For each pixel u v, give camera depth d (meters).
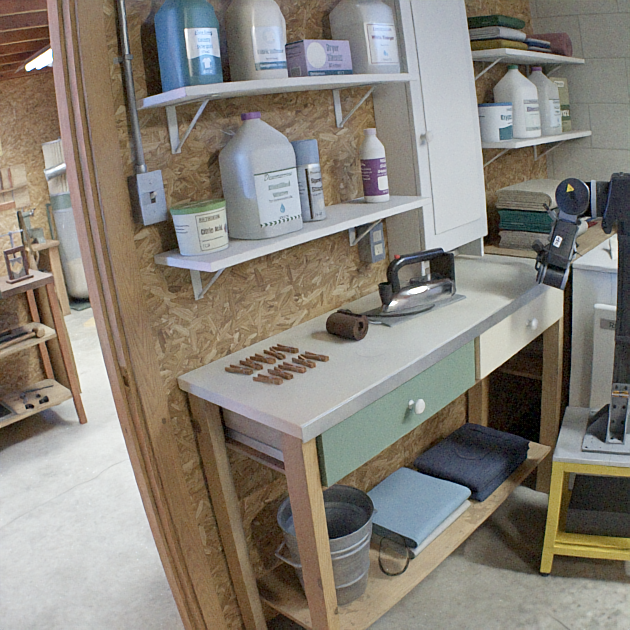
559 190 1.537
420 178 1.750
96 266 1.296
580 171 2.556
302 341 1.563
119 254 1.275
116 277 1.278
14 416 3.039
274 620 1.786
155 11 1.245
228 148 1.338
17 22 3.129
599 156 2.464
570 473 2.125
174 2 1.126
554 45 2.219
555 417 2.096
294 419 1.170
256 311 1.584
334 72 1.431
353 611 1.518
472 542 2.025
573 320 1.963
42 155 5.484
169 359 1.419
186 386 1.414
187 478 1.497
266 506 1.703
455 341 1.470
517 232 2.163
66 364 3.182
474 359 1.565
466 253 2.129
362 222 1.486
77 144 1.215
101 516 2.424
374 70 1.513
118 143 1.231
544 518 2.070
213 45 1.184
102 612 1.851
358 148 1.764
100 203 1.232
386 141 1.792
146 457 1.420
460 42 1.813
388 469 2.090
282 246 1.319
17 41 3.513
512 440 2.071
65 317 5.456
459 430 2.201
